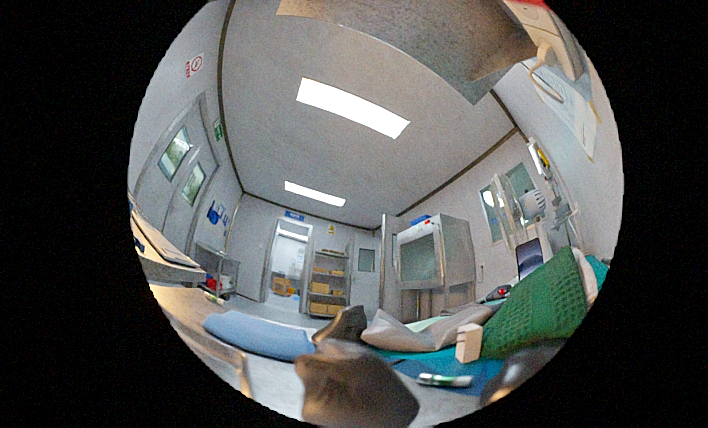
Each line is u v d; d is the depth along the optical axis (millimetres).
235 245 2328
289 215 3381
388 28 176
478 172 1936
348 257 3162
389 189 2669
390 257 2280
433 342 151
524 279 138
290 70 1090
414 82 1235
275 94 1279
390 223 2605
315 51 972
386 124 1645
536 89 253
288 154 2037
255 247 2590
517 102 625
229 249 2195
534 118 499
